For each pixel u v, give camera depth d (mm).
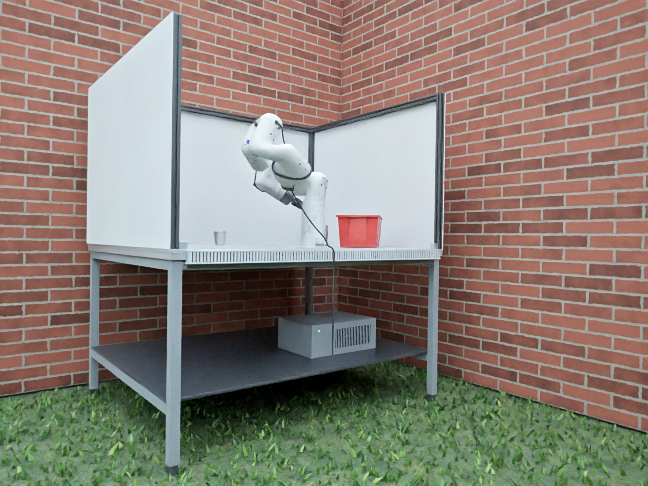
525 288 2490
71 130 2563
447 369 2865
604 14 2205
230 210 2956
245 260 1756
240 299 3167
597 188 2223
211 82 3026
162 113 1670
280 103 3327
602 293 2202
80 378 2606
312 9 3475
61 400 2360
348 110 3575
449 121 2869
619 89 2154
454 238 2834
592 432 2070
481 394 2512
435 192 2459
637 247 2094
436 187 2455
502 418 2192
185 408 2242
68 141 2555
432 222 2510
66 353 2564
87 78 2605
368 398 2402
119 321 2720
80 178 2592
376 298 3332
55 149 2520
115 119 2100
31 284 2464
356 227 2394
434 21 2962
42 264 2492
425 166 2548
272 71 3286
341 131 3075
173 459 1648
